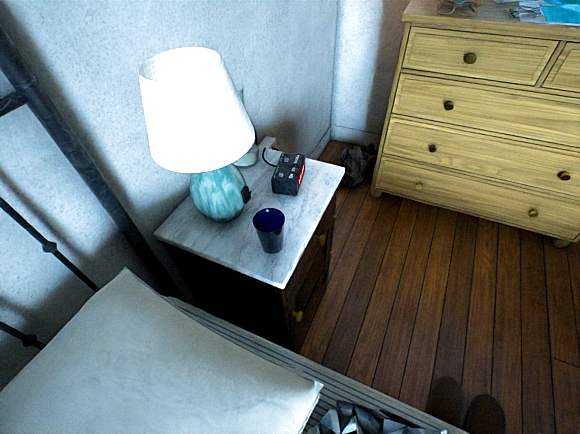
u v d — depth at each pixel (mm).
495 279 1381
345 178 1756
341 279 1415
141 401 398
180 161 594
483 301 1317
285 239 773
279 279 700
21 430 376
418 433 462
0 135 456
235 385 423
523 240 1511
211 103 548
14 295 541
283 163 880
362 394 629
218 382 423
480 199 1448
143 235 783
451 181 1444
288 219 815
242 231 796
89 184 572
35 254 553
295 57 1269
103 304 496
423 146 1378
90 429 375
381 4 1454
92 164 558
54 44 484
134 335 459
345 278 1418
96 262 677
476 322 1260
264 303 856
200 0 724
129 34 591
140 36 613
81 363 426
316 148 1891
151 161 734
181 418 388
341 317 1299
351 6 1512
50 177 537
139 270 807
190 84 517
